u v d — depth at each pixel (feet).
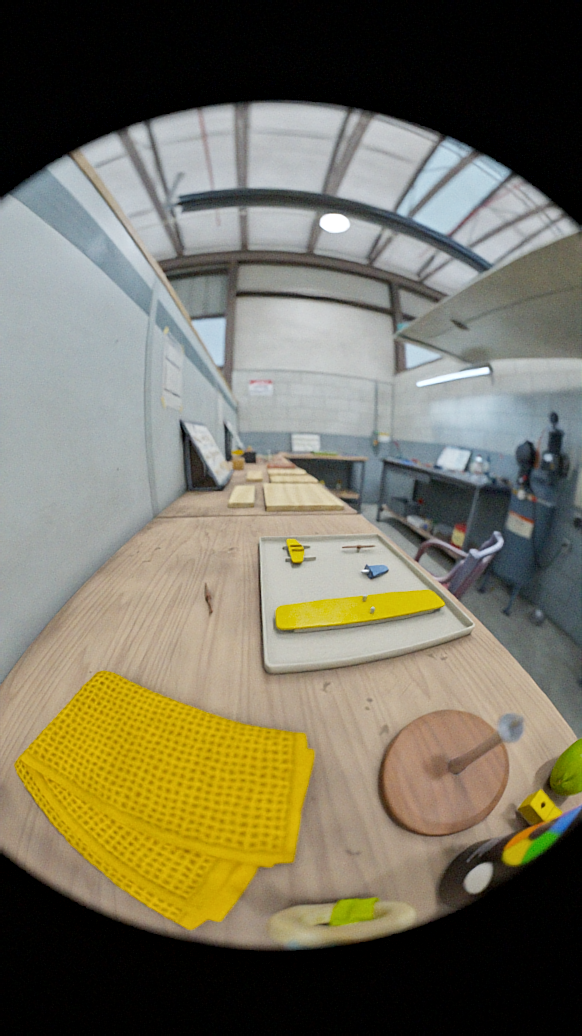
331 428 12.124
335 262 8.376
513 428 4.664
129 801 0.213
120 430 1.471
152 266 1.159
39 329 0.485
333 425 12.071
